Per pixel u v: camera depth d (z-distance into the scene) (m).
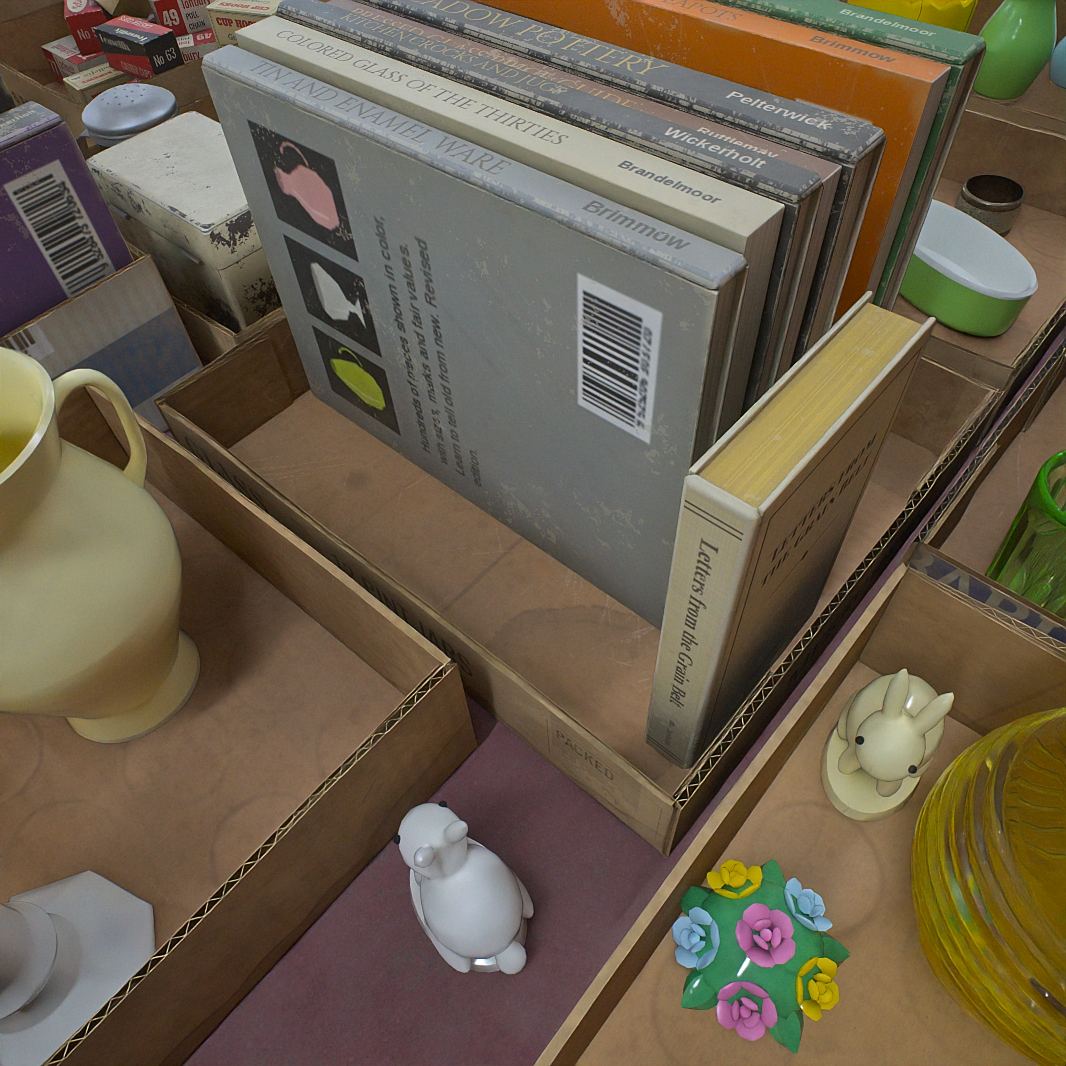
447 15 0.388
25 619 0.302
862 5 0.731
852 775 0.369
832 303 0.367
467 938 0.312
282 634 0.440
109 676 0.338
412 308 0.395
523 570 0.457
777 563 0.287
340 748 0.399
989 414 0.444
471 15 0.386
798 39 0.354
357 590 0.360
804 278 0.328
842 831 0.364
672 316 0.282
